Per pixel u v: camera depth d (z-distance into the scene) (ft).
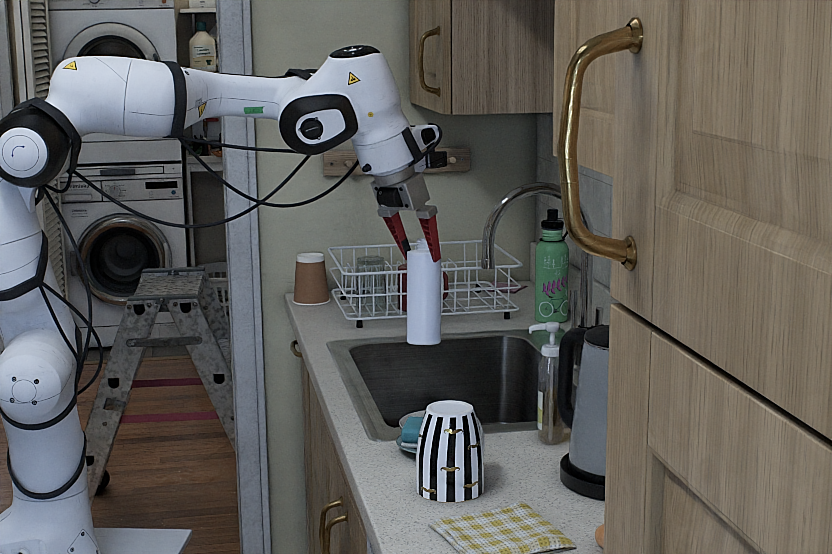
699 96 2.022
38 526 5.807
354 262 9.439
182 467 14.159
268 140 9.391
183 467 14.159
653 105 2.213
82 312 19.015
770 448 1.824
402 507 5.443
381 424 6.528
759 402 1.860
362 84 5.533
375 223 9.693
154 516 12.769
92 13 18.113
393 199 5.779
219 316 13.060
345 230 9.657
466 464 5.468
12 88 17.260
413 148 5.704
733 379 1.976
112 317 19.123
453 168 9.666
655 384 2.274
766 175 1.823
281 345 9.752
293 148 5.645
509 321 8.715
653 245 2.251
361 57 5.510
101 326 19.156
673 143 2.187
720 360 1.985
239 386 9.712
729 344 1.949
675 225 2.143
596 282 8.446
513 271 10.002
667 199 2.191
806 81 1.669
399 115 5.675
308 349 8.035
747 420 1.897
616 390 2.487
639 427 2.367
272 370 9.781
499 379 8.362
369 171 5.736
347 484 7.219
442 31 8.197
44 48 17.099
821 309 1.654
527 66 8.352
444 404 5.614
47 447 5.715
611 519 2.556
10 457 5.823
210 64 19.927
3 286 5.548
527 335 8.302
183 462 14.318
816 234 1.708
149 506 13.032
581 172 8.709
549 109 8.446
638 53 2.272
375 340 8.212
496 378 8.358
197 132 20.939
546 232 8.561
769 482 1.832
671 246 2.166
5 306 5.611
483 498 5.536
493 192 9.828
